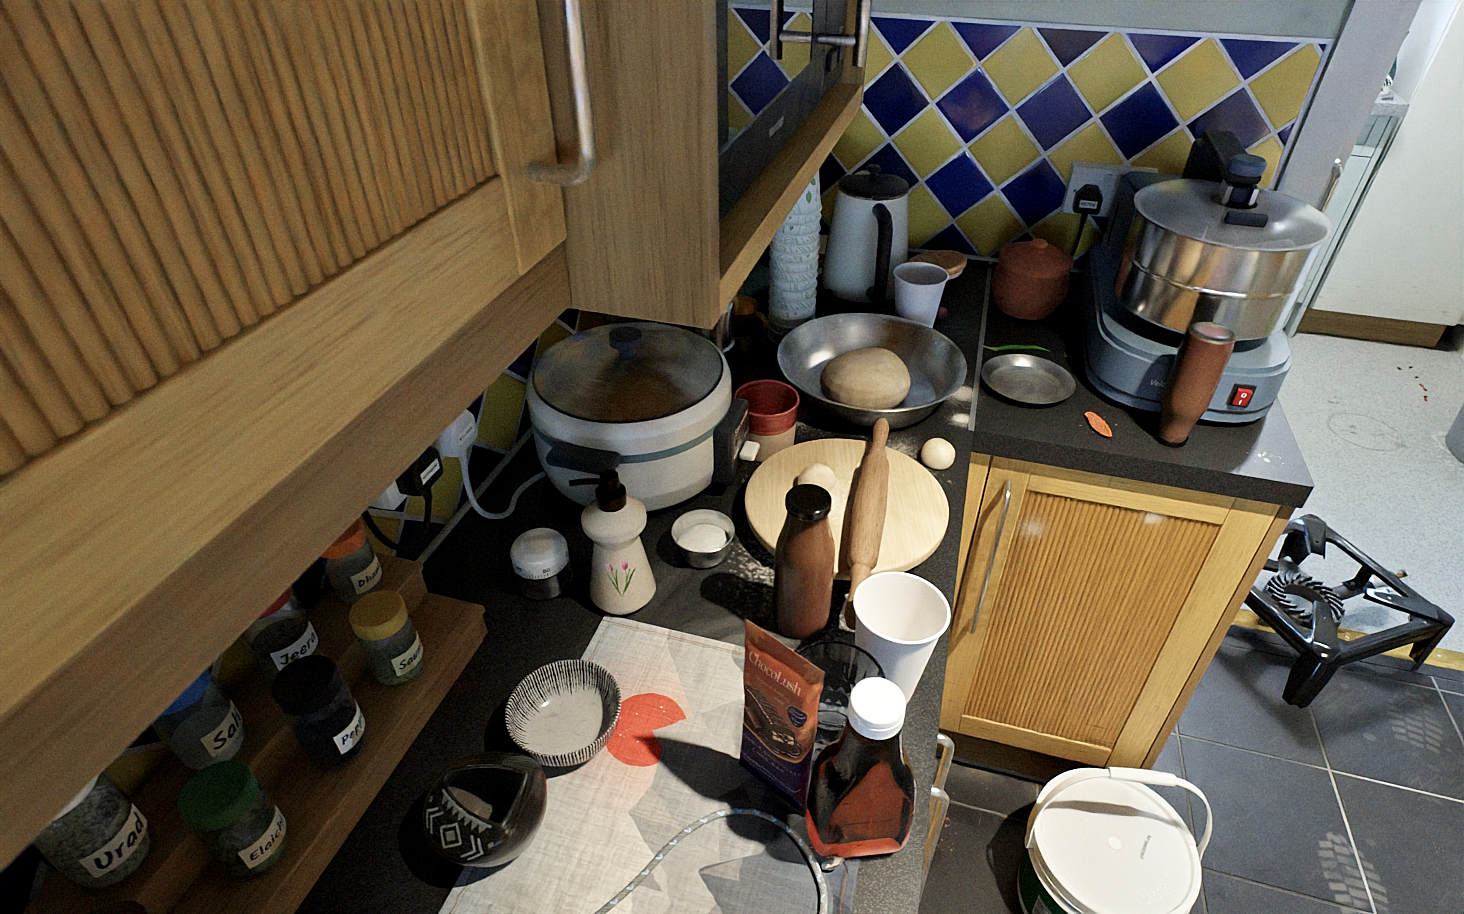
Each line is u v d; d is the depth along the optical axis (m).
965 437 1.166
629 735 0.773
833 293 1.442
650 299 0.509
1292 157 1.395
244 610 0.306
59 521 0.231
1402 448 2.688
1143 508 1.193
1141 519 1.211
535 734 0.764
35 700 0.238
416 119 0.351
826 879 0.669
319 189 0.307
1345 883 1.567
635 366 0.977
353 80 0.314
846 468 1.044
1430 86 2.705
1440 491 2.513
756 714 0.670
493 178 0.410
